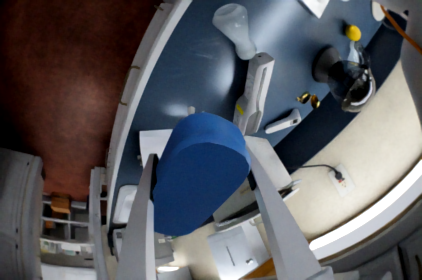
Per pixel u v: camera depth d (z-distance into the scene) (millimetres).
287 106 481
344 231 293
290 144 621
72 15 507
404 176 216
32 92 675
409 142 216
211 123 70
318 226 452
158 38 219
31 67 550
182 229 94
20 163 854
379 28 265
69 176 1583
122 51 863
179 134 72
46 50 556
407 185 158
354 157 404
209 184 71
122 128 338
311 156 536
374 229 197
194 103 354
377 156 327
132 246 52
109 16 644
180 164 63
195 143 59
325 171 491
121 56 887
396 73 253
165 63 258
